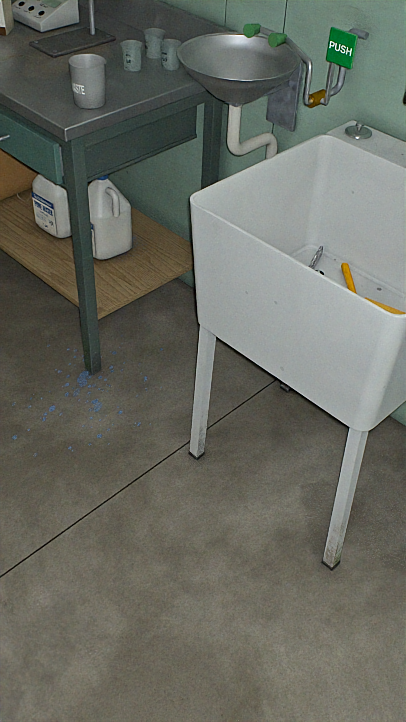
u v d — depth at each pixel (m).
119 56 2.154
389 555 1.960
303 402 2.362
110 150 2.065
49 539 1.953
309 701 1.674
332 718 1.649
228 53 1.943
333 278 1.927
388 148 1.799
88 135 1.904
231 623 1.801
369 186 1.821
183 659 1.731
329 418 2.315
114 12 2.357
